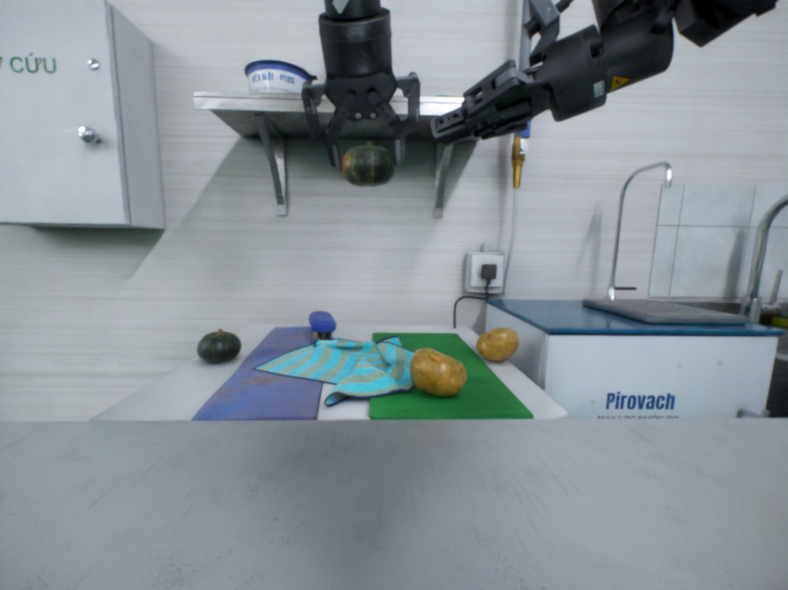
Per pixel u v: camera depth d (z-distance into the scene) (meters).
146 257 0.938
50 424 0.358
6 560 0.204
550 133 0.916
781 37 0.895
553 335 0.623
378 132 0.848
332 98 0.398
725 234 0.962
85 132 0.718
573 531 0.231
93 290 0.948
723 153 0.934
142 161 0.830
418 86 0.395
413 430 0.357
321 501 0.255
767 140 0.931
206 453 0.312
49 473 0.282
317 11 0.861
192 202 0.920
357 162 0.440
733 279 0.981
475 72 0.890
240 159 0.907
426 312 0.978
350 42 0.338
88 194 0.767
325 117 0.755
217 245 0.938
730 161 0.937
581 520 0.241
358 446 0.326
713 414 0.652
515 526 0.235
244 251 0.942
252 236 0.937
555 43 0.342
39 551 0.210
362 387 0.489
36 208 0.769
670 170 0.735
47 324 0.958
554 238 0.956
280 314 0.969
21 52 0.723
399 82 0.397
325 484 0.274
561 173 0.931
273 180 0.876
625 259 0.969
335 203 0.929
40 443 0.324
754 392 0.647
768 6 0.276
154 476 0.280
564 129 0.915
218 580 0.194
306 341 0.756
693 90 0.908
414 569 0.202
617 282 0.978
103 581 0.192
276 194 0.900
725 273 0.978
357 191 0.926
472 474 0.288
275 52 0.872
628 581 0.197
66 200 0.768
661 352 0.632
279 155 0.903
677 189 0.941
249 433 0.346
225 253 0.942
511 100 0.361
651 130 0.921
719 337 0.630
